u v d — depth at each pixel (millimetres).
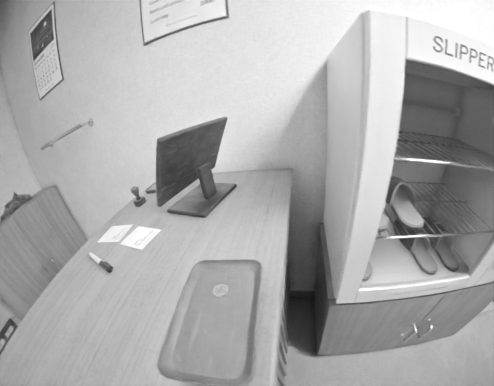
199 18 371
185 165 416
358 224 321
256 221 412
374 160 254
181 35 401
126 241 370
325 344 680
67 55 345
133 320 217
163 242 366
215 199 481
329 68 423
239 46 437
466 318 604
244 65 472
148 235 386
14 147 483
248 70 481
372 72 187
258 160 655
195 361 179
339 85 339
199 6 346
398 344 719
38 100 419
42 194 622
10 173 484
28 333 141
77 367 136
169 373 160
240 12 372
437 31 139
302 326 963
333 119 444
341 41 270
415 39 153
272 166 666
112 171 683
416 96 470
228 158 653
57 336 161
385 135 232
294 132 593
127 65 434
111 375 145
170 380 158
